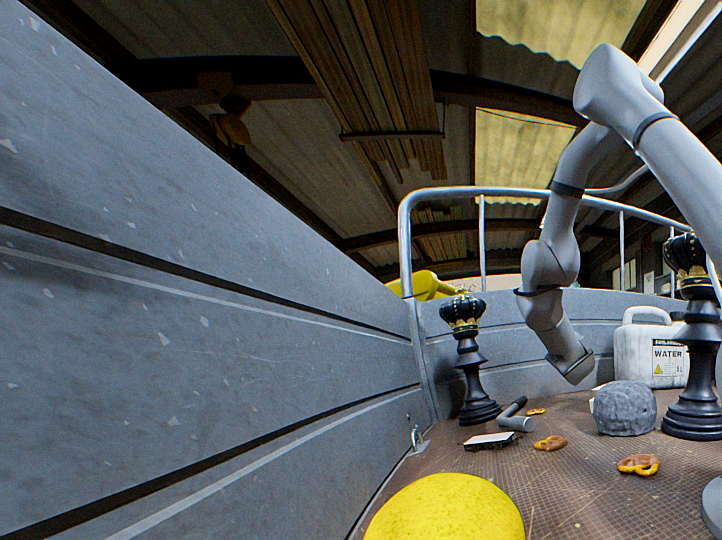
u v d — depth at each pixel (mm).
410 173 846
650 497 194
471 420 426
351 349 158
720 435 302
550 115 656
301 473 87
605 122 86
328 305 103
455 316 332
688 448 283
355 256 1491
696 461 251
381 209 1083
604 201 444
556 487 210
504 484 216
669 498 192
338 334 129
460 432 394
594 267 4420
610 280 4261
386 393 261
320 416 114
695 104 688
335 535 115
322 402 115
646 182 1833
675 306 741
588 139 114
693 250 195
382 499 190
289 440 77
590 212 2282
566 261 240
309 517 89
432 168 682
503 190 313
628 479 220
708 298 241
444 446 329
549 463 255
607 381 743
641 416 306
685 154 75
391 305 257
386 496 196
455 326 347
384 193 848
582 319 610
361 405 189
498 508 93
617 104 64
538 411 467
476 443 290
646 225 2751
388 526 57
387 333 258
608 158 1471
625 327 570
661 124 67
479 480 97
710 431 300
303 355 84
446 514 70
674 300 728
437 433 408
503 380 571
